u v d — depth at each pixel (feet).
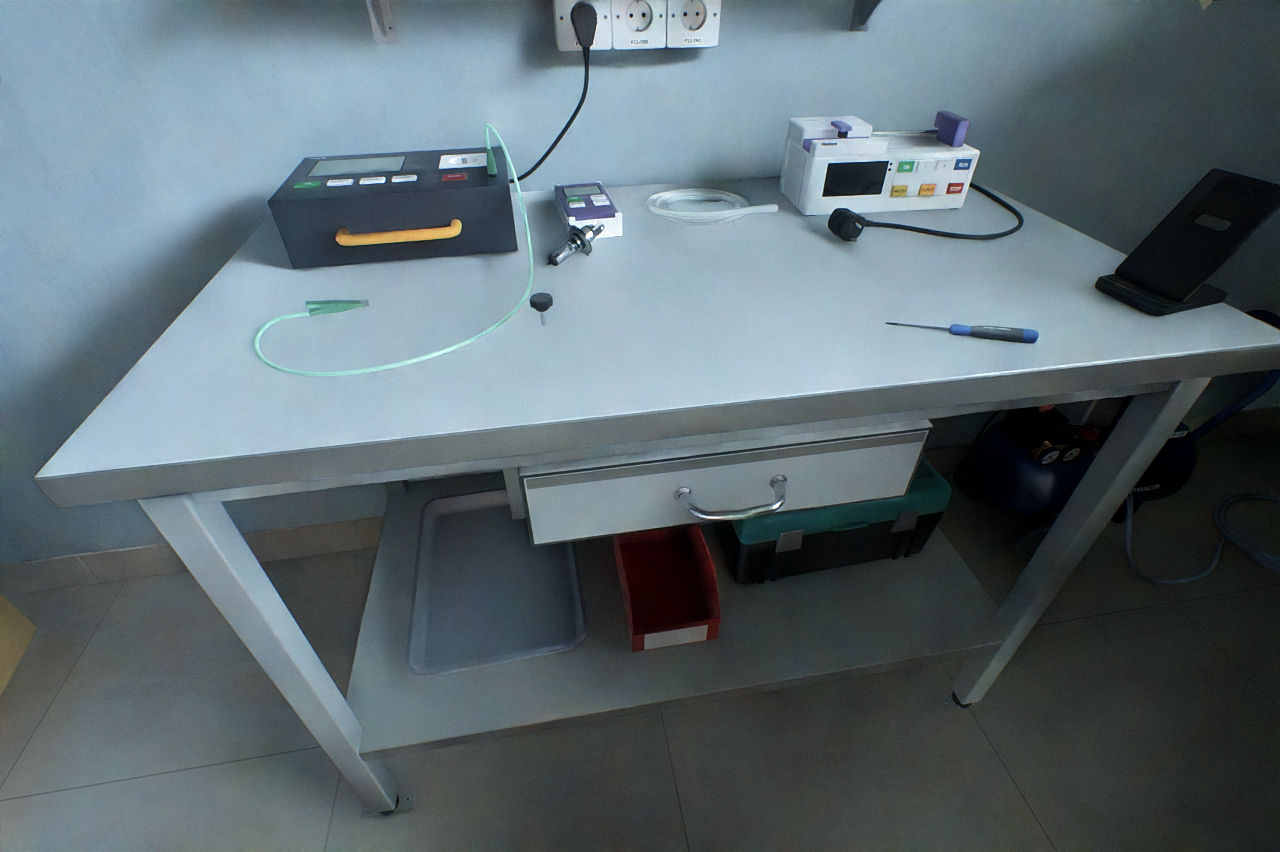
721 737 3.715
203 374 1.931
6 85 2.737
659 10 2.872
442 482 4.389
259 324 2.188
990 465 4.613
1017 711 3.831
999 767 3.570
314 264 2.550
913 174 2.953
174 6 2.667
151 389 1.866
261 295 2.373
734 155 3.480
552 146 3.147
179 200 3.142
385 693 3.143
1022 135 3.699
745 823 3.349
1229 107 3.815
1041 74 3.490
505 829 3.333
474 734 2.986
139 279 3.349
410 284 2.443
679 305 2.286
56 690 3.977
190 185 3.108
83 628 4.342
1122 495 2.638
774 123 3.407
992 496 4.667
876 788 3.485
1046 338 2.077
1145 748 3.650
